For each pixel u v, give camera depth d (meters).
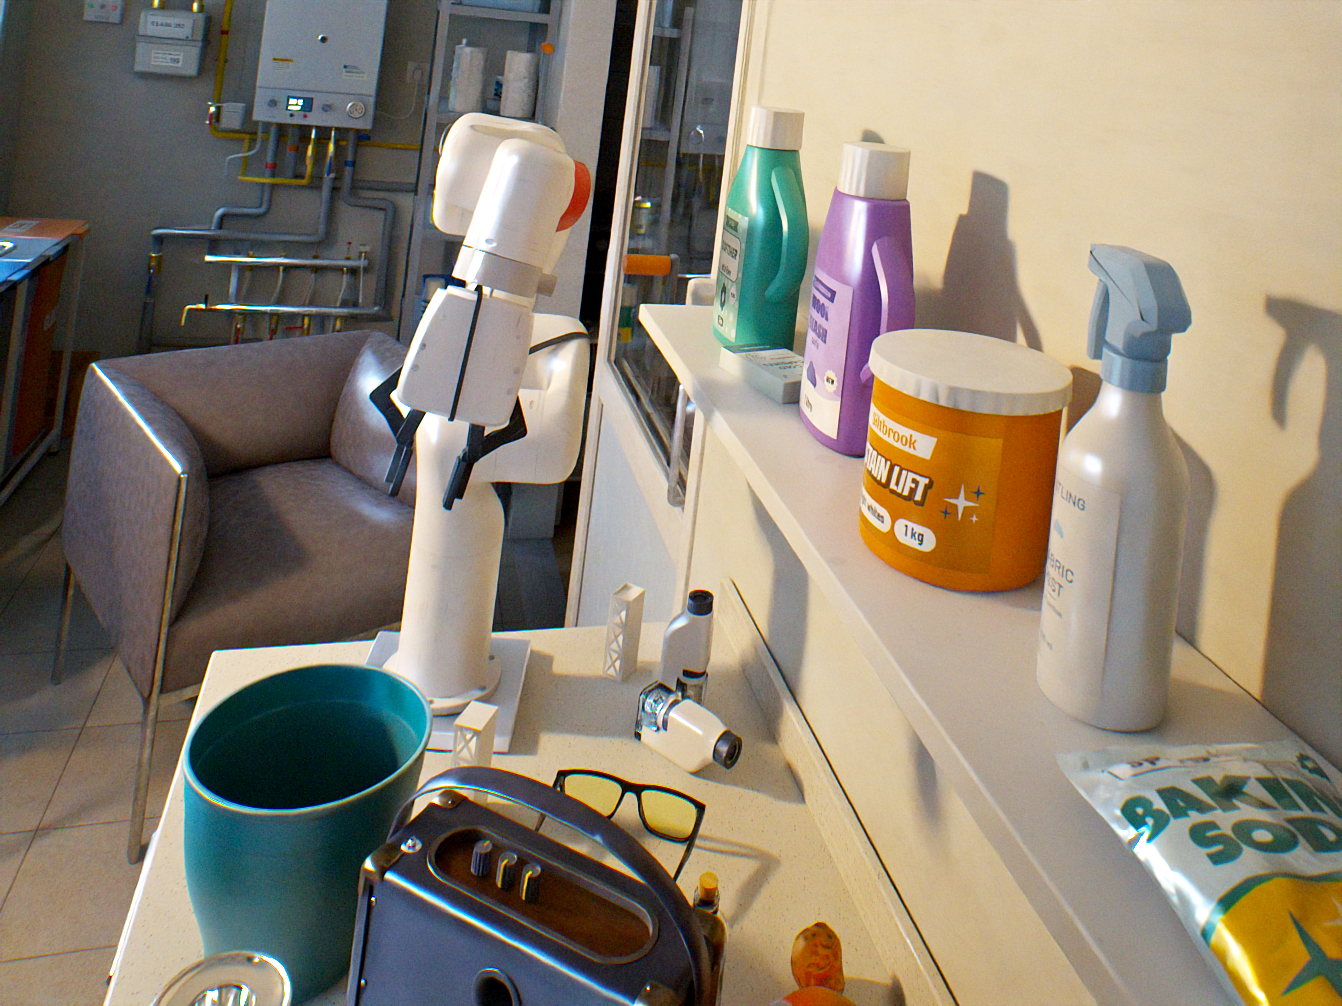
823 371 0.883
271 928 0.781
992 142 0.918
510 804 1.032
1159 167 0.714
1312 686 0.556
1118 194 0.751
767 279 1.082
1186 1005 0.388
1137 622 0.542
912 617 0.629
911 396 0.683
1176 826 0.438
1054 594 0.566
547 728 1.146
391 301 4.386
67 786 2.168
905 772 0.932
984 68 0.946
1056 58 0.842
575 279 3.417
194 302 4.161
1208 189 0.669
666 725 1.121
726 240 1.139
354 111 4.121
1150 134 0.726
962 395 0.663
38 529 3.109
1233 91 0.658
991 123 0.924
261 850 0.773
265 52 4.017
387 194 4.377
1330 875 0.414
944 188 0.989
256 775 0.910
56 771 2.204
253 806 0.905
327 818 0.784
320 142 4.268
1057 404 0.680
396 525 2.409
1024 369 0.715
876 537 0.692
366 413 2.637
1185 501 0.556
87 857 2.004
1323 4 0.601
